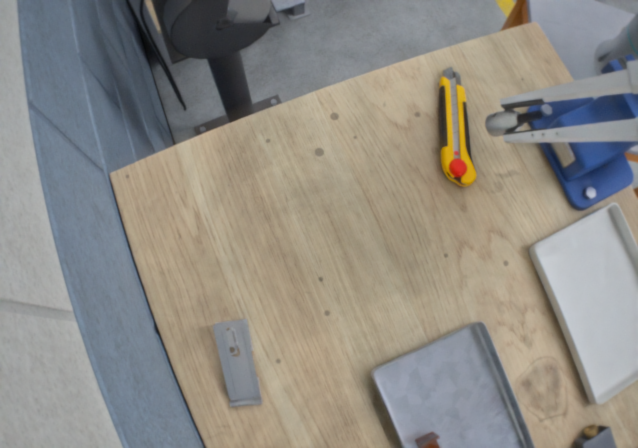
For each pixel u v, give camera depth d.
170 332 0.613
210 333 0.613
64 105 0.566
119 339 0.475
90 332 0.410
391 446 0.579
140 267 0.633
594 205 0.659
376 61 1.724
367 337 0.614
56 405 0.294
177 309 0.620
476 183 0.665
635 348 0.604
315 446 0.579
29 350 0.291
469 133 0.666
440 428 0.581
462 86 0.703
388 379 0.597
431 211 0.655
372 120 0.687
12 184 0.358
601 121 0.606
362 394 0.596
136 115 1.084
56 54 0.590
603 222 0.650
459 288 0.630
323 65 1.717
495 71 0.711
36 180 0.412
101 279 0.495
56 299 0.368
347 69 1.714
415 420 0.584
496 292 0.628
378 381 0.596
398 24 1.767
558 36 0.916
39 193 0.410
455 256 0.640
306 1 1.790
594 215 0.648
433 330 0.616
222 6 0.658
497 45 0.723
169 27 0.665
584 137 0.304
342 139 0.679
